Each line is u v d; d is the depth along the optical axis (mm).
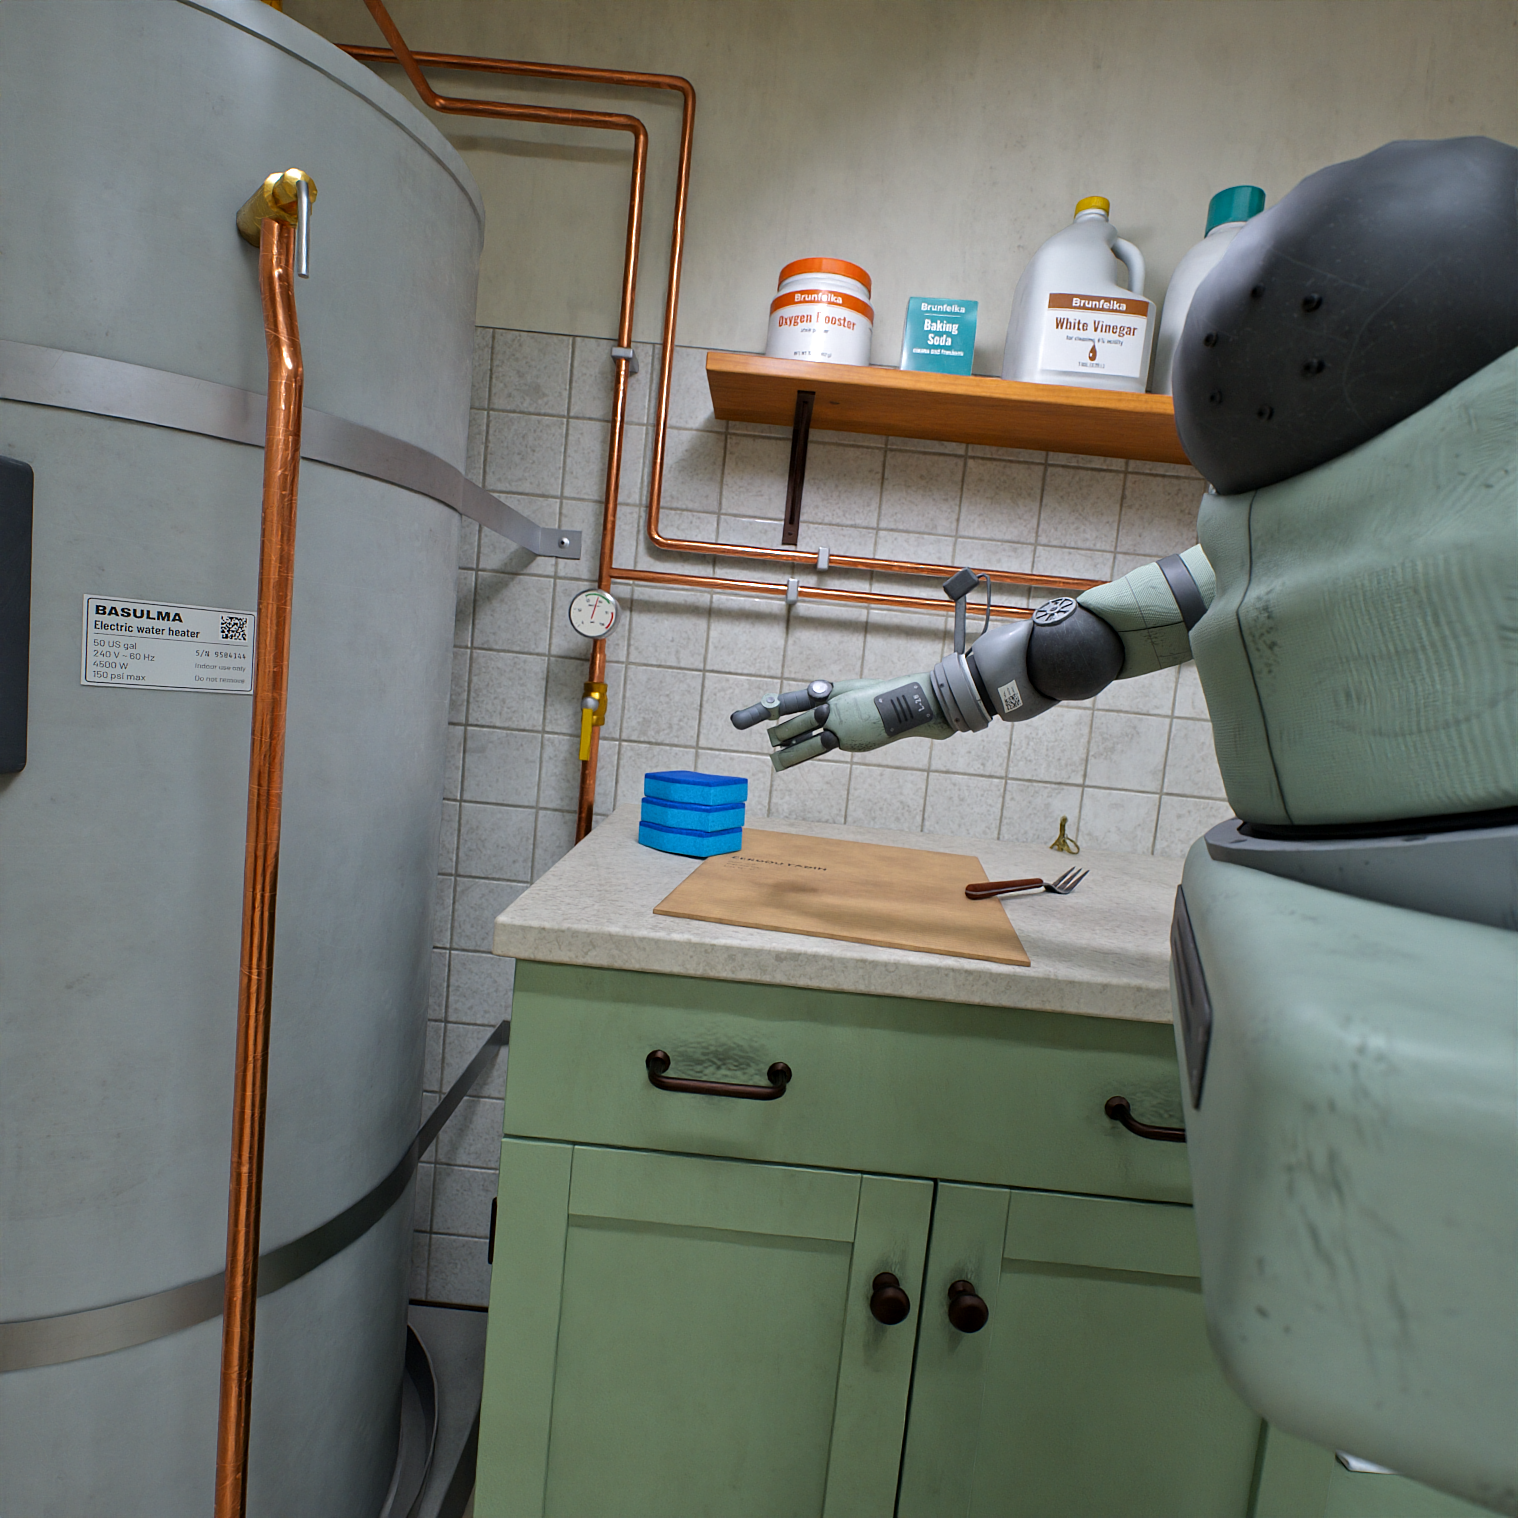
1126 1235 699
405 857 856
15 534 597
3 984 636
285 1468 805
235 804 695
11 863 629
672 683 1245
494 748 1256
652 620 1238
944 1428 715
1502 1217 135
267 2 768
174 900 677
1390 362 252
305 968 757
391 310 748
